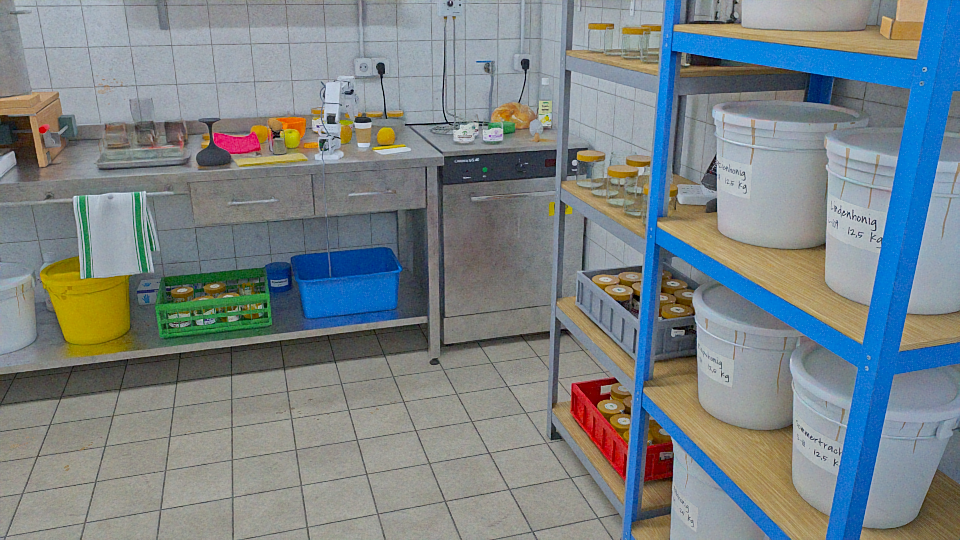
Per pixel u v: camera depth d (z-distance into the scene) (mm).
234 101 3192
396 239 3597
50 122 2738
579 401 2448
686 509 1827
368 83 3326
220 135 2917
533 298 3206
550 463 2476
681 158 2452
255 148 2752
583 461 2346
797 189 1503
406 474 2419
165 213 3258
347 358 3157
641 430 1965
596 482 2265
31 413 2752
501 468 2450
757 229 1563
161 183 2547
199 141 3036
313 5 3159
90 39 2967
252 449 2545
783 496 1487
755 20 1472
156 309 2808
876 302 1137
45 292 3069
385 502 2289
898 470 1337
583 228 3168
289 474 2417
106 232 2496
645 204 2090
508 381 2980
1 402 2823
